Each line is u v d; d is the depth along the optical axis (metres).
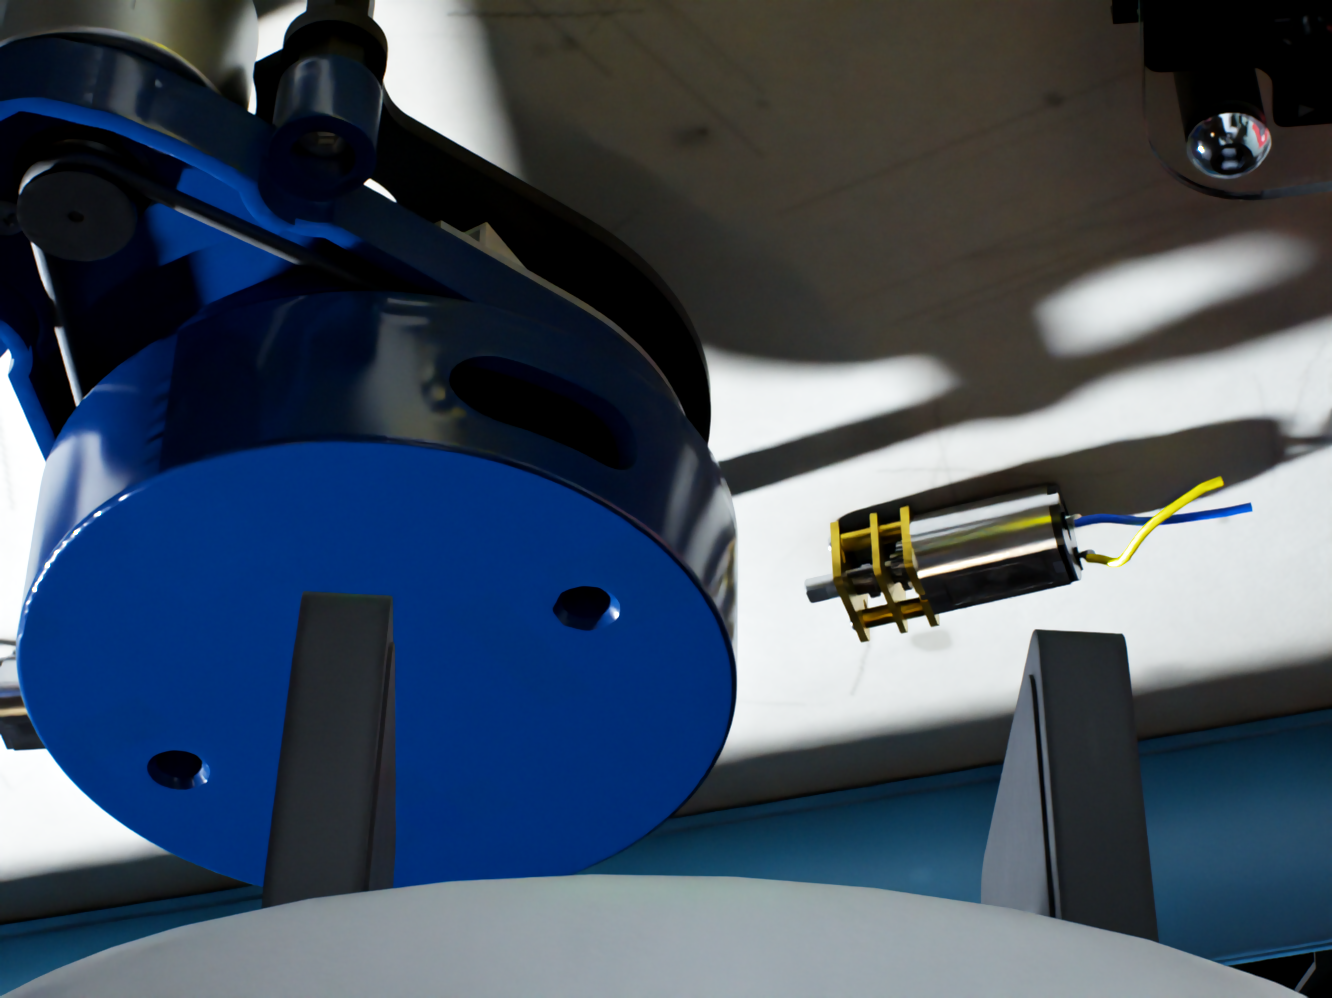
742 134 0.334
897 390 0.361
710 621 0.302
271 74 0.303
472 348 0.295
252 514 0.292
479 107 0.331
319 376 0.290
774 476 0.371
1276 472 0.370
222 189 0.297
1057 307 0.352
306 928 0.117
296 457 0.286
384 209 0.300
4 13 0.294
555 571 0.297
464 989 0.112
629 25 0.323
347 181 0.294
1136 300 0.351
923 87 0.329
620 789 0.320
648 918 0.115
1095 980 0.116
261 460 0.286
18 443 0.366
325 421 0.286
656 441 0.302
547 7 0.322
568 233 0.318
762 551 0.380
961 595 0.370
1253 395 0.361
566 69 0.328
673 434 0.306
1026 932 0.118
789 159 0.336
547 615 0.301
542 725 0.313
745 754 0.407
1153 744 0.402
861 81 0.329
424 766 0.318
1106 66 0.327
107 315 0.310
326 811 0.136
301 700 0.140
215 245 0.303
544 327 0.300
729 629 0.305
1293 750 0.396
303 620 0.143
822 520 0.376
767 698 0.399
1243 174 0.288
